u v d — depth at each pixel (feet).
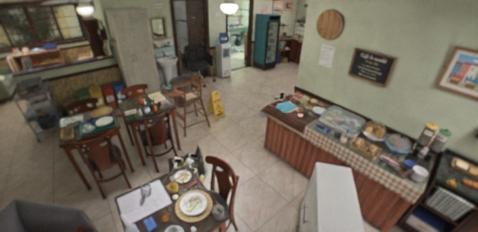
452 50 5.515
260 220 7.328
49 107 10.700
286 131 9.259
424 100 6.530
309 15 8.899
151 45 13.245
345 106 9.058
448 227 5.879
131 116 8.258
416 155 6.574
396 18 6.391
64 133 7.069
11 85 15.104
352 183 5.726
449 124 6.146
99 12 13.026
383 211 6.586
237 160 10.035
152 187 5.300
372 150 6.512
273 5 20.726
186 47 17.244
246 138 11.559
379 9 6.693
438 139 5.659
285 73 21.150
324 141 7.679
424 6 5.687
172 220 4.566
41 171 8.668
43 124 10.387
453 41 5.428
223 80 18.851
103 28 13.086
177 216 4.663
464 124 5.822
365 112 8.398
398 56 6.742
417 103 6.732
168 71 15.711
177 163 9.039
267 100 15.655
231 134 11.833
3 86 13.699
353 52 7.969
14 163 8.967
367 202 6.975
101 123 7.611
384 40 6.924
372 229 6.968
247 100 15.539
